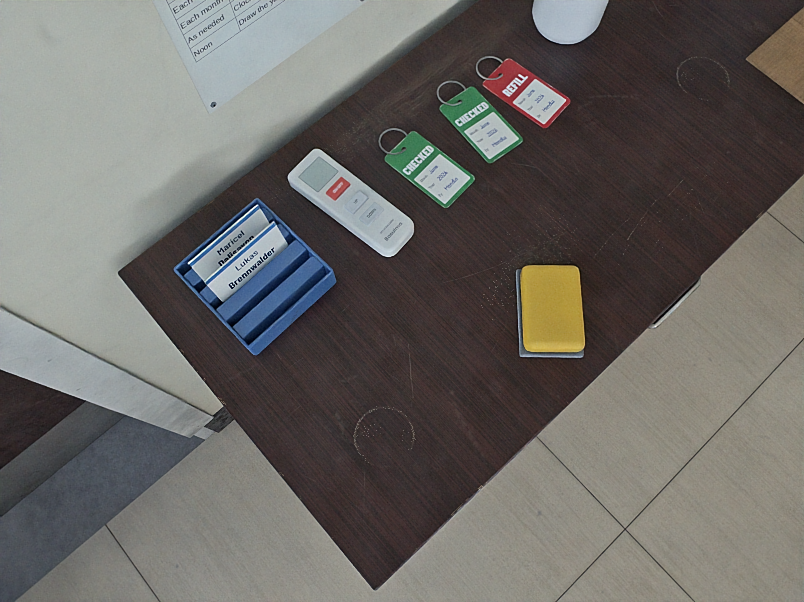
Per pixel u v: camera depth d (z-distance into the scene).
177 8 0.511
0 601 1.279
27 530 1.323
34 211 0.565
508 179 0.714
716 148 0.723
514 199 0.706
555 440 1.367
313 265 0.652
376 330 0.660
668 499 1.325
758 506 1.317
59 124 0.516
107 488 1.348
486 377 0.643
